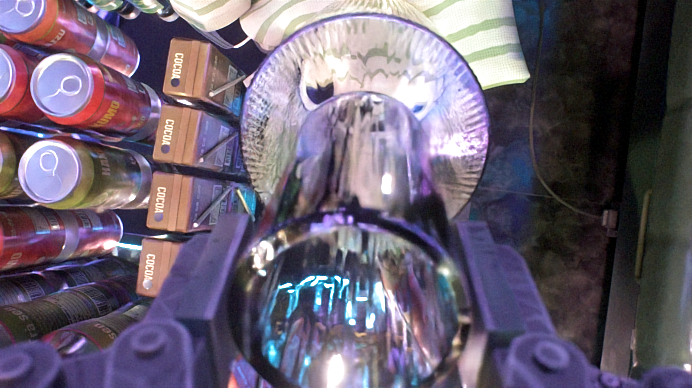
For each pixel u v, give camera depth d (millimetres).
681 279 681
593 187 1090
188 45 451
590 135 1095
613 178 1087
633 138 971
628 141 1087
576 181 1094
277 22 500
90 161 460
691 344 666
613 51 1096
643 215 814
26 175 456
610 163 1089
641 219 816
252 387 447
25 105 479
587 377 79
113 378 77
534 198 1102
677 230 698
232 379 424
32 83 455
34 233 507
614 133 1090
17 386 75
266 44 532
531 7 1116
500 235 1106
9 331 397
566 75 1104
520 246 1101
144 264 448
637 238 902
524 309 99
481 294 96
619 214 1019
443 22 519
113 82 479
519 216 1103
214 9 507
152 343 81
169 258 445
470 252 108
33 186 455
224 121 512
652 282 730
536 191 1102
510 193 1107
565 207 1095
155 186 449
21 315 419
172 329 86
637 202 920
